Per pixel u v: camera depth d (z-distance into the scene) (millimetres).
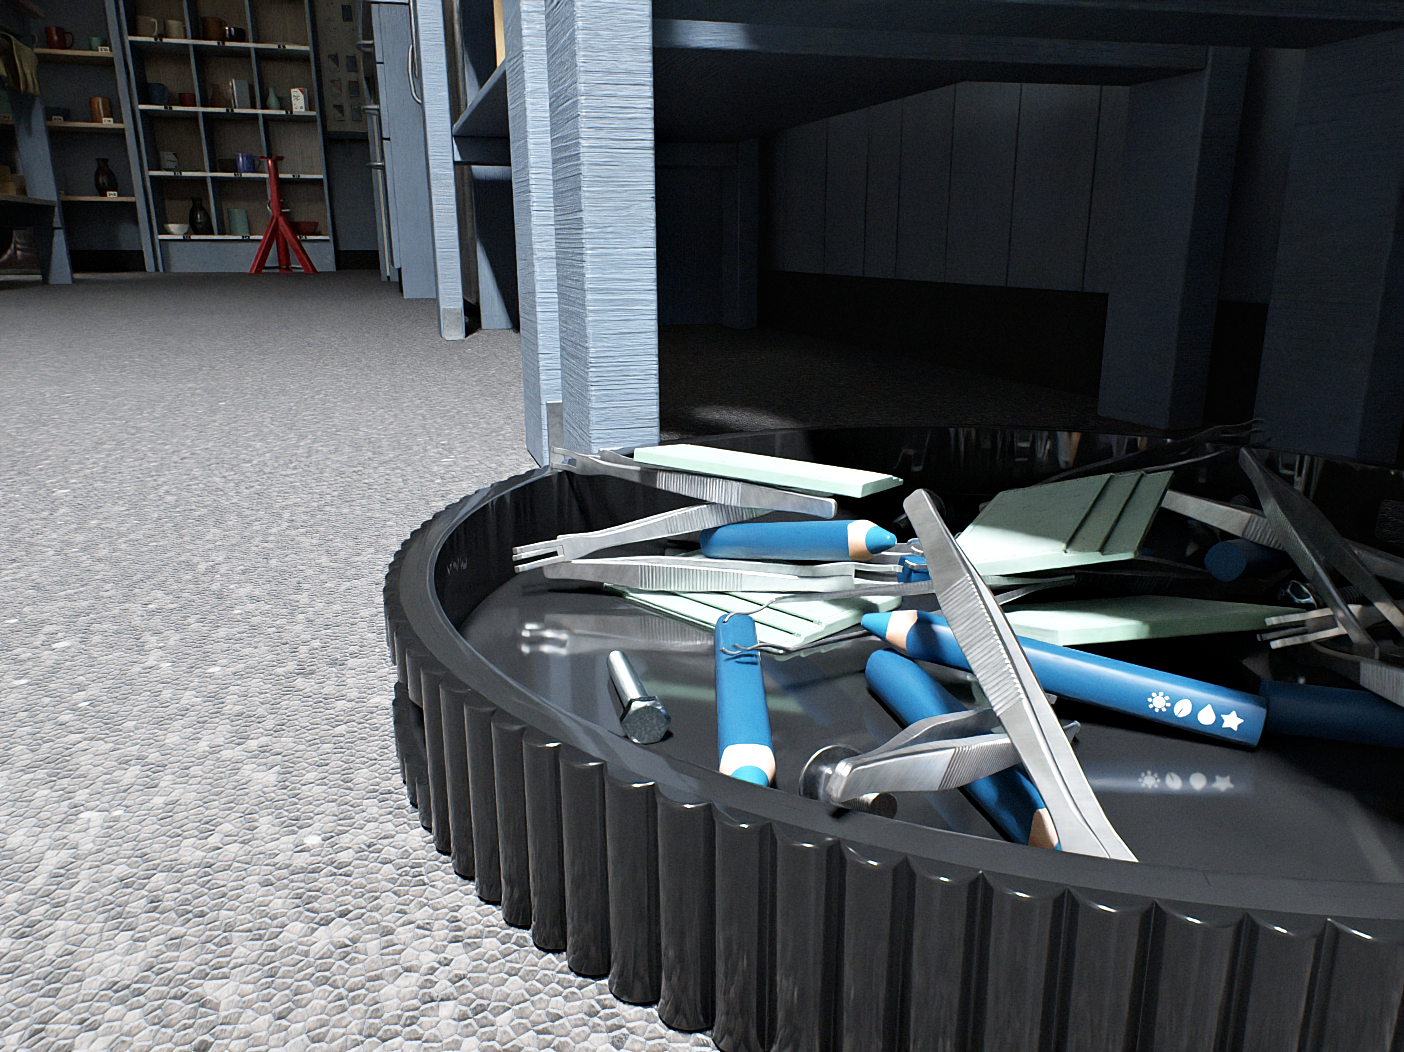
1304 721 306
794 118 1432
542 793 227
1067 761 241
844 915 188
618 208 523
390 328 1919
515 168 730
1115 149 1010
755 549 424
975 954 184
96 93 5158
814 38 704
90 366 1346
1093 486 426
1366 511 502
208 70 5257
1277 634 351
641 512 533
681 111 1347
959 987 183
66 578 506
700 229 1961
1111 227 1024
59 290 3307
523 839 239
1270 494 379
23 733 348
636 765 214
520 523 455
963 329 1275
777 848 191
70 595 482
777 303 1855
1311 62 711
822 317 1674
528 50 655
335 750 334
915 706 304
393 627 297
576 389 576
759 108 1320
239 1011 222
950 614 268
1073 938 175
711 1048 211
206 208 5401
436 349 1552
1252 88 853
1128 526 373
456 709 252
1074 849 215
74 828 292
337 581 499
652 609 416
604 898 224
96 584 497
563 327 599
